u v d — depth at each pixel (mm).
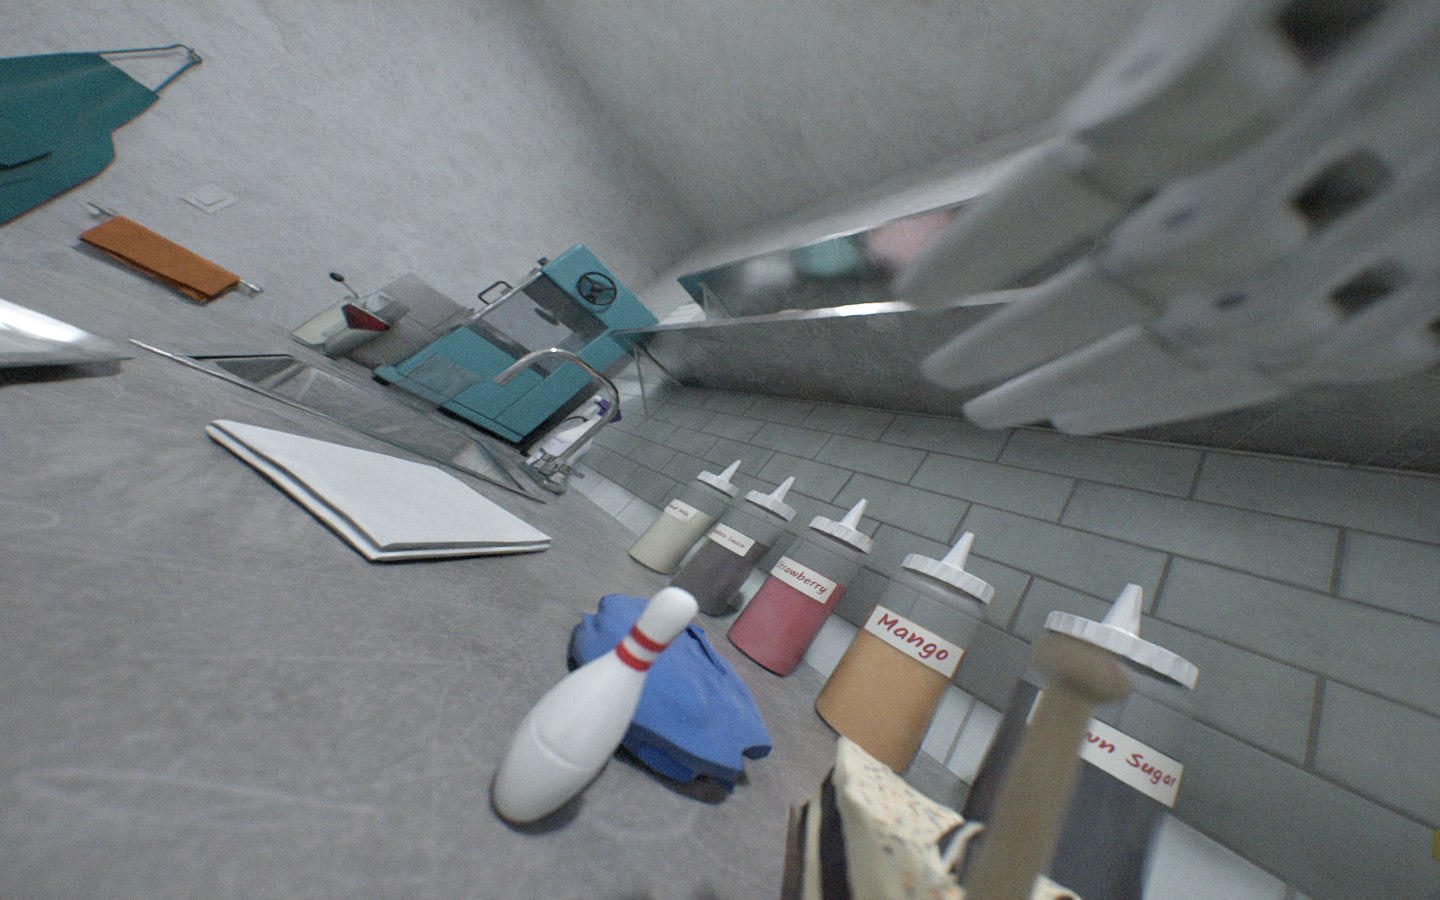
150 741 68
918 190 1270
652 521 677
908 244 601
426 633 133
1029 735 59
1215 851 221
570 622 200
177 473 148
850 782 108
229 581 111
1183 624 290
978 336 63
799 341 545
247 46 1233
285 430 257
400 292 1235
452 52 1535
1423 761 211
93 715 67
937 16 1104
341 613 121
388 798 78
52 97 1040
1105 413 76
